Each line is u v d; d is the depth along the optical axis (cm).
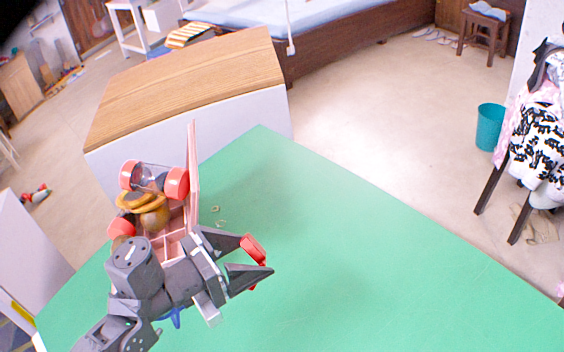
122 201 77.5
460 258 94.3
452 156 212.1
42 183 220.5
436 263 93.6
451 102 238.1
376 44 280.5
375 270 92.7
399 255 94.6
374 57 268.4
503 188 201.3
